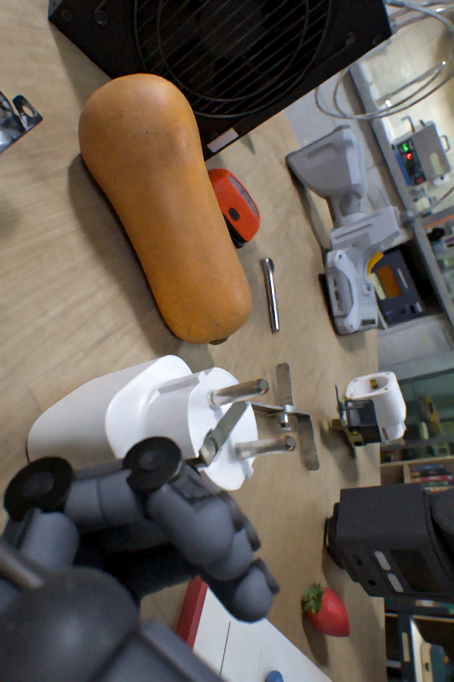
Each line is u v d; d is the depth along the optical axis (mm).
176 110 171
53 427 123
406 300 2220
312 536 268
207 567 74
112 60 235
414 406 2514
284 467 267
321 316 450
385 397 395
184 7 224
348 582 290
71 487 72
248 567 81
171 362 139
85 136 173
